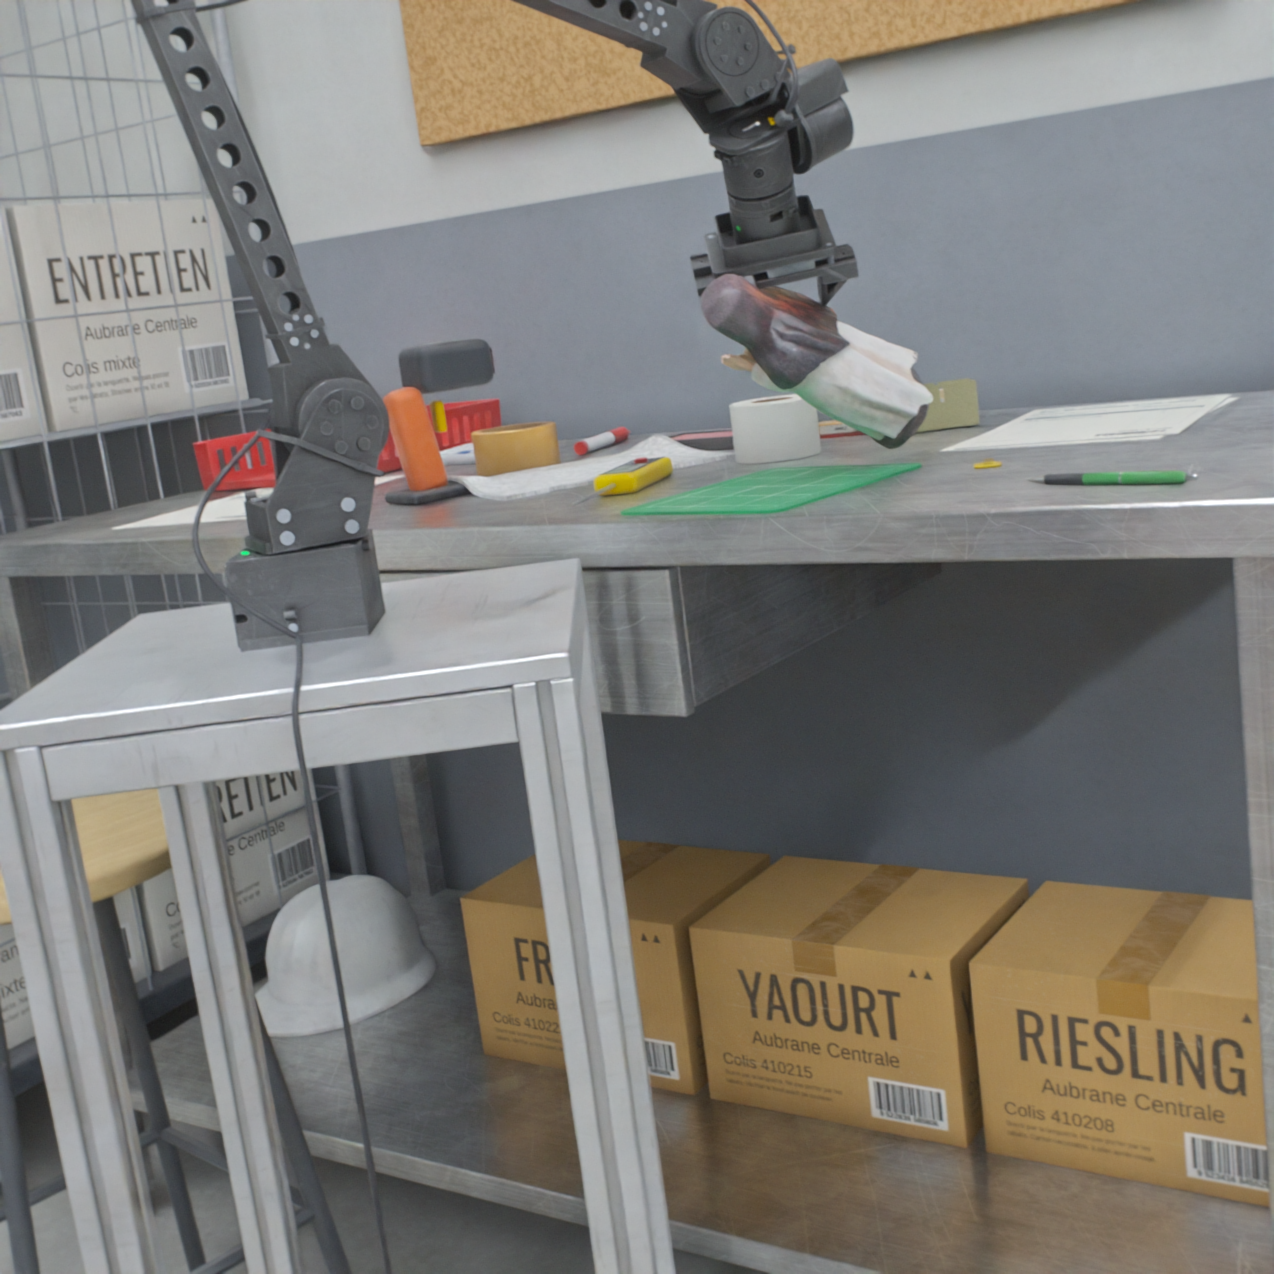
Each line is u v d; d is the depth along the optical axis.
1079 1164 1.574
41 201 2.801
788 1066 1.737
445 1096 1.890
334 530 1.192
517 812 2.523
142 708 1.050
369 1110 1.880
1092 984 1.523
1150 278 1.828
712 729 2.289
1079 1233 1.477
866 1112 1.695
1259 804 1.177
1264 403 1.647
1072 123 1.836
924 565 1.843
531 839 2.520
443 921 2.434
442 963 2.277
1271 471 1.220
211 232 2.473
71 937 1.077
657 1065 1.836
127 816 1.572
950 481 1.384
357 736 1.058
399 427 1.720
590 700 1.408
